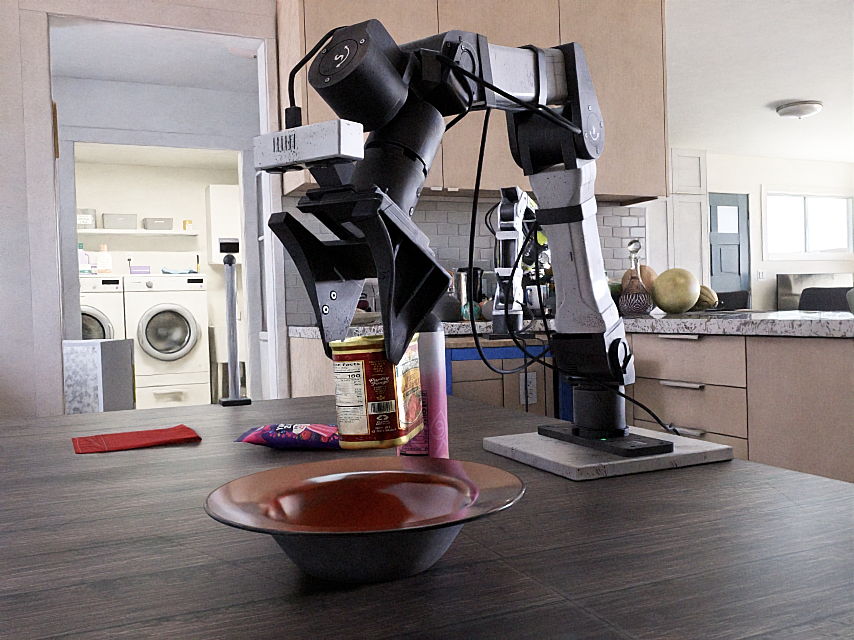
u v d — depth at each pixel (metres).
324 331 0.609
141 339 6.579
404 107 0.611
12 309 2.666
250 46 3.084
